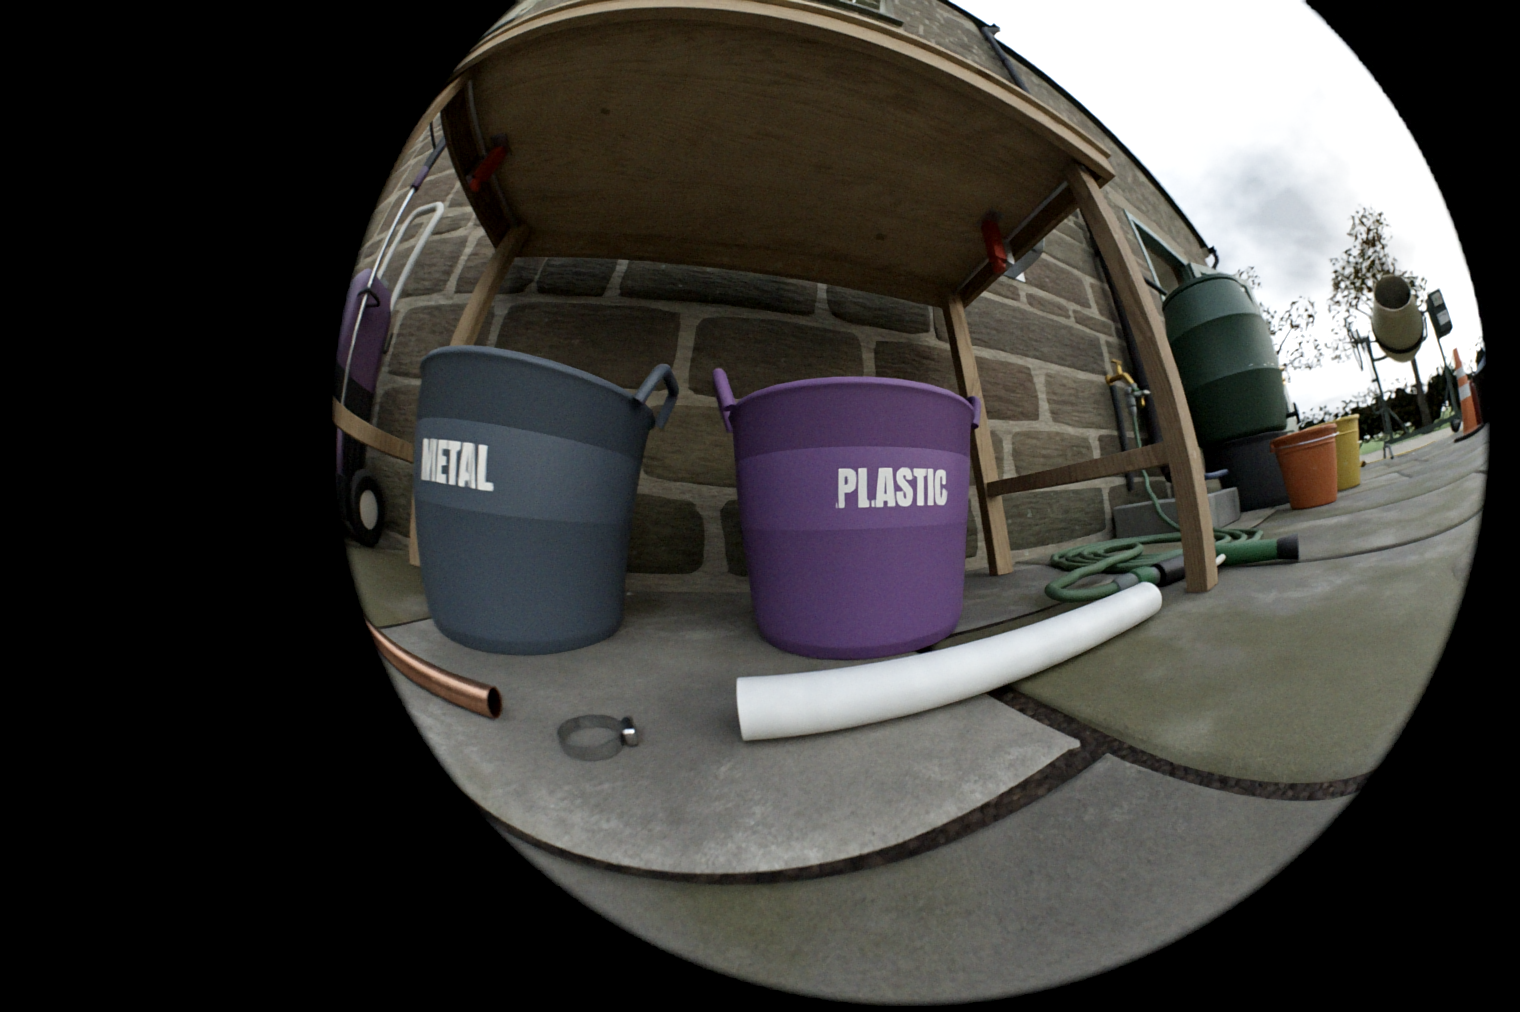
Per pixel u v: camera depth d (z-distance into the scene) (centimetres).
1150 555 60.2
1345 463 78.8
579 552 24.8
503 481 18.7
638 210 53.2
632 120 35.1
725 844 7.2
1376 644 8.1
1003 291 114.8
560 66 19.9
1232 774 7.6
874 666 20.4
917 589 33.0
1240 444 112.8
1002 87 39.4
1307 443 70.2
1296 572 28.3
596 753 9.7
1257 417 107.1
